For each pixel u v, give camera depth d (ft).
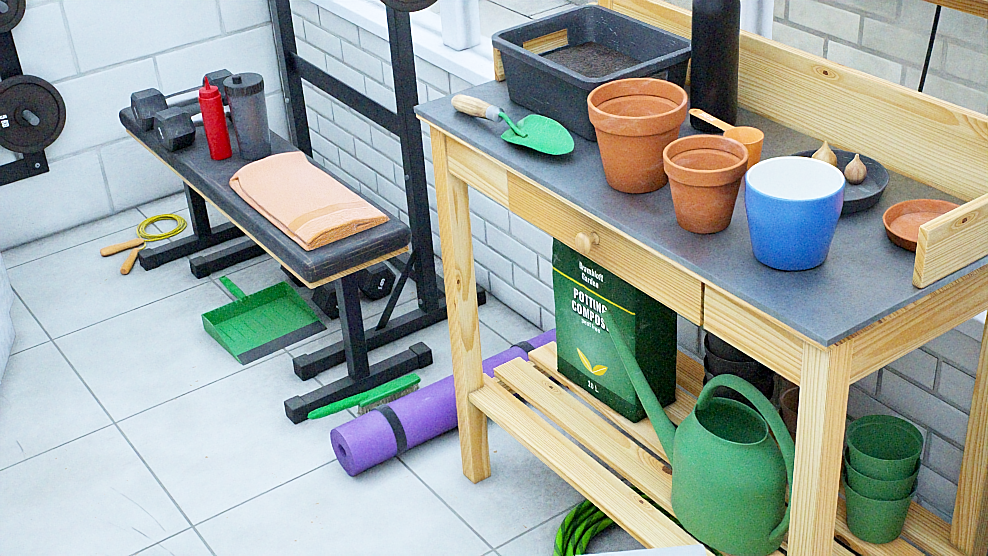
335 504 8.794
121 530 8.716
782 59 6.784
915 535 7.084
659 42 7.205
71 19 11.696
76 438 9.640
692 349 8.762
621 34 7.460
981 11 5.689
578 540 8.219
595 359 8.149
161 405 9.918
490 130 7.143
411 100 9.578
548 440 7.998
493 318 10.658
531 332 10.442
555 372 8.615
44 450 9.532
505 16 16.847
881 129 6.383
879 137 6.412
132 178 12.677
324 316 10.858
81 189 12.417
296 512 8.751
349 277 9.329
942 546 6.998
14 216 12.139
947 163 6.116
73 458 9.427
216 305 11.126
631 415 8.067
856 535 7.089
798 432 5.680
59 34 11.688
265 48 12.940
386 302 10.984
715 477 6.840
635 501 7.464
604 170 6.461
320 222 9.018
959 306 5.842
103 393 10.108
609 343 7.951
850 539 7.091
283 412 9.735
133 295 11.364
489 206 10.440
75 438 9.637
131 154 12.567
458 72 10.001
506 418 8.217
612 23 7.502
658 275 6.163
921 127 6.170
